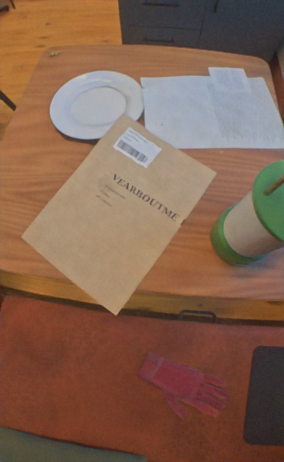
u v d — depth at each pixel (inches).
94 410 19.44
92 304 38.43
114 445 18.42
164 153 15.94
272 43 42.23
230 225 11.35
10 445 16.19
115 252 14.08
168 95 17.34
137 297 41.39
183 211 14.73
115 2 70.58
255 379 19.78
